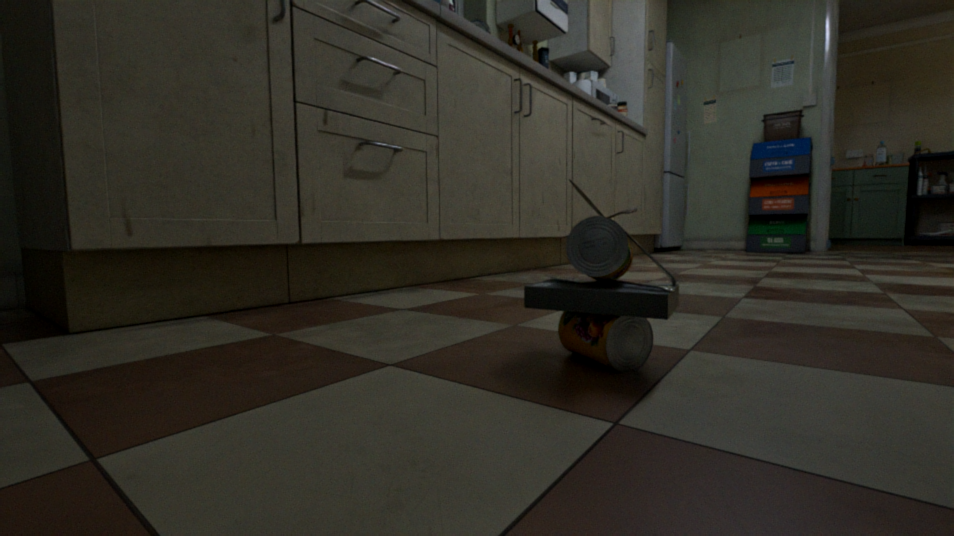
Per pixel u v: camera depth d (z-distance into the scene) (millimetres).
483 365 575
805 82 3454
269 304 1066
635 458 334
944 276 1573
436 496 289
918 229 4762
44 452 350
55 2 696
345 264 1236
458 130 1510
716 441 360
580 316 583
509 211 1784
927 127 4660
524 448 352
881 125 4882
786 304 1017
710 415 411
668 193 3591
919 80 4670
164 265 888
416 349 657
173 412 429
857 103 4993
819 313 903
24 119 904
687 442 359
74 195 726
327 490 296
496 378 523
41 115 791
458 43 1486
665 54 3458
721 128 3834
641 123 3149
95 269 801
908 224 4754
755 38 3633
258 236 974
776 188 3335
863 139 4985
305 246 1136
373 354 632
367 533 253
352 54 1152
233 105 923
